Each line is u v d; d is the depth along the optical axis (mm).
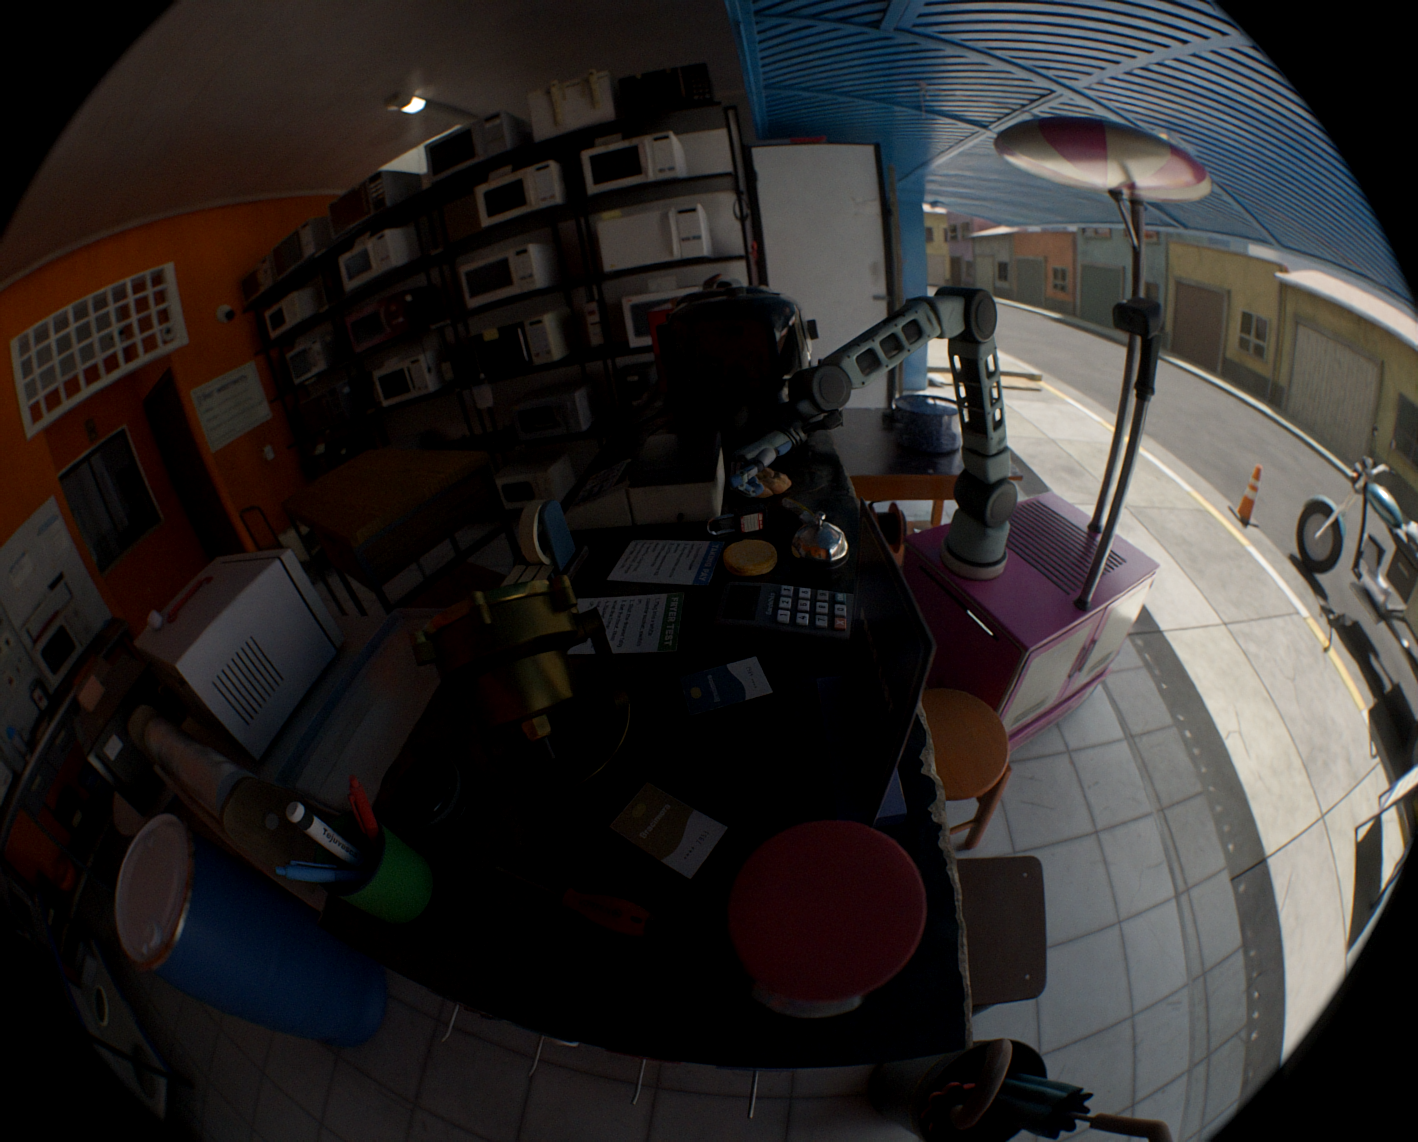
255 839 334
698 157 2031
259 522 2737
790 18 722
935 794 332
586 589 644
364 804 266
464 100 2172
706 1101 602
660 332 863
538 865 329
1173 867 698
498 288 2203
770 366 785
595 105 1560
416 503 1131
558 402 2593
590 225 2336
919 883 162
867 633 325
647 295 2164
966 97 931
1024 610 951
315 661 746
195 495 2565
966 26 517
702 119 1698
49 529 790
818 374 647
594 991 239
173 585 2497
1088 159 457
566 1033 210
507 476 2949
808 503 757
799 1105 563
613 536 755
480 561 2760
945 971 212
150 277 1252
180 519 2577
